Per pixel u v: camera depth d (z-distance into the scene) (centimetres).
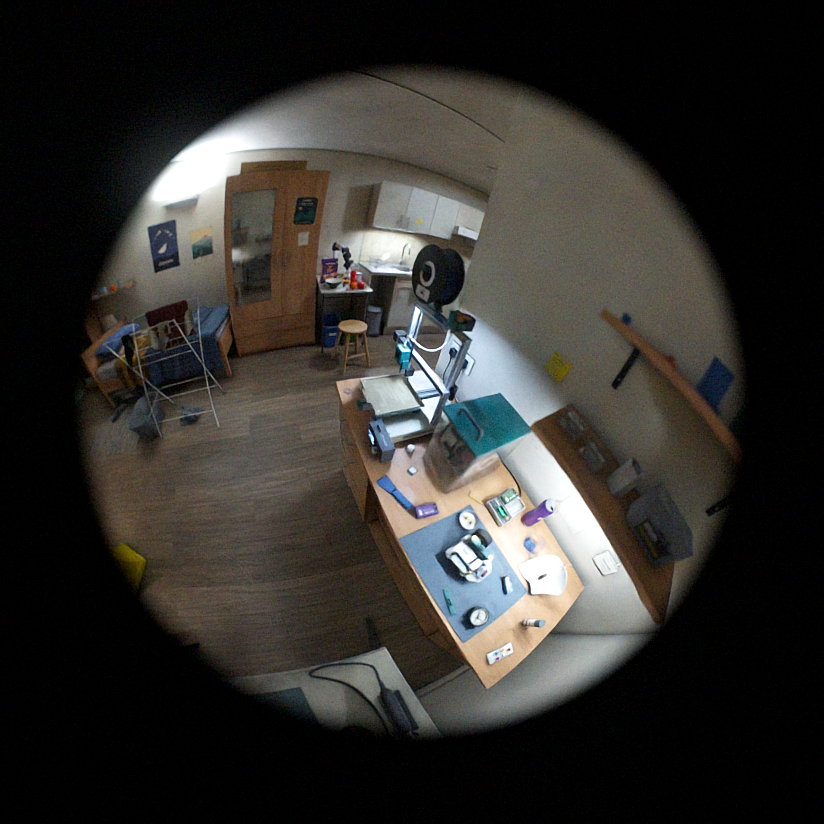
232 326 188.1
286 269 170.1
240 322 179.6
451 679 48.4
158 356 109.9
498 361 82.6
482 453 52.9
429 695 39.5
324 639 61.8
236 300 161.0
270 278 167.2
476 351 92.6
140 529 52.3
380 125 75.9
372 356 255.0
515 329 72.0
